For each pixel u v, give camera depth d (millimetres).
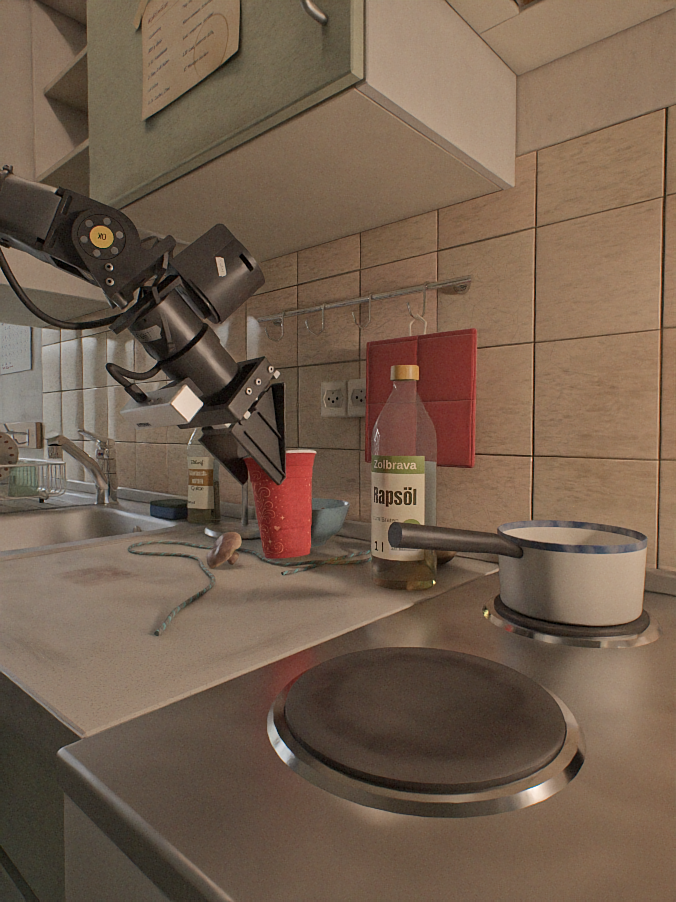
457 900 230
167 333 497
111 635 523
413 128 627
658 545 671
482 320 814
